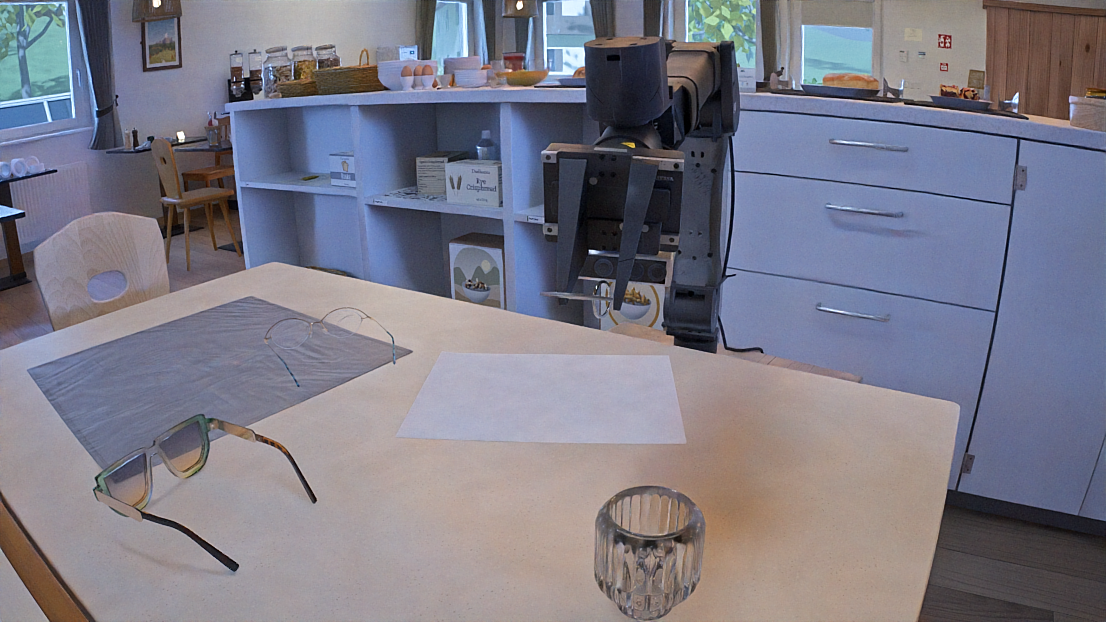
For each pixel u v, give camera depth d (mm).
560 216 466
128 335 934
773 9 7140
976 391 1533
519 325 965
